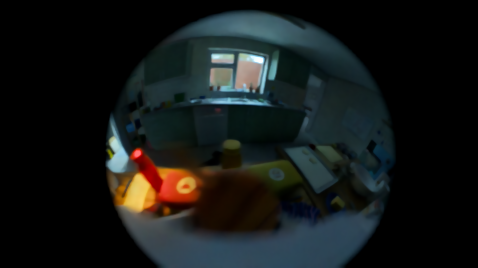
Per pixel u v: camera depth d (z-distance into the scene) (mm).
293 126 2221
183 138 1653
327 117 2454
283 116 1969
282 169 382
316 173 499
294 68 1475
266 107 1737
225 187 71
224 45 1096
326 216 301
